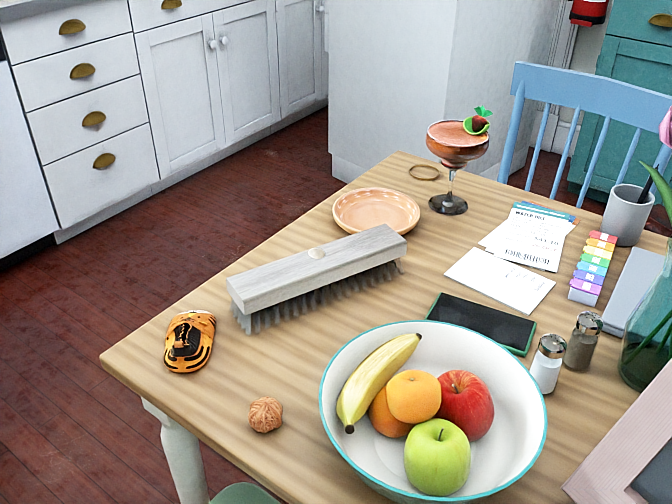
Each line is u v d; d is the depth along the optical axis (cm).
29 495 143.1
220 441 69.5
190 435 92.4
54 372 176.0
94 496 143.3
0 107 184.7
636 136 129.4
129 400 167.9
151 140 239.5
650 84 219.1
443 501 54.7
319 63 312.8
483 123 103.9
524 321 85.4
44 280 211.7
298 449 68.7
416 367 75.7
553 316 87.8
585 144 244.4
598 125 238.2
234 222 243.9
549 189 268.9
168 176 264.9
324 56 314.1
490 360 71.7
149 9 216.3
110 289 208.0
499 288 92.4
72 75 200.2
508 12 216.8
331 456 67.9
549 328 85.7
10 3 175.8
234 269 96.4
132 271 216.6
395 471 65.6
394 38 216.4
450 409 65.0
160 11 220.5
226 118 270.5
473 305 88.2
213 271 217.1
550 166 287.3
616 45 219.0
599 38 262.1
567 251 101.4
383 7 214.0
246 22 259.9
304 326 85.6
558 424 71.8
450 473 59.5
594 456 58.6
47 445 155.0
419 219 109.2
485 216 110.3
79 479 147.0
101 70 209.3
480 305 88.2
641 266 94.3
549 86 136.9
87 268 217.7
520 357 80.9
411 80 219.0
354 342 71.5
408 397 62.5
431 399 62.8
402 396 62.8
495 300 90.7
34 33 184.9
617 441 57.5
